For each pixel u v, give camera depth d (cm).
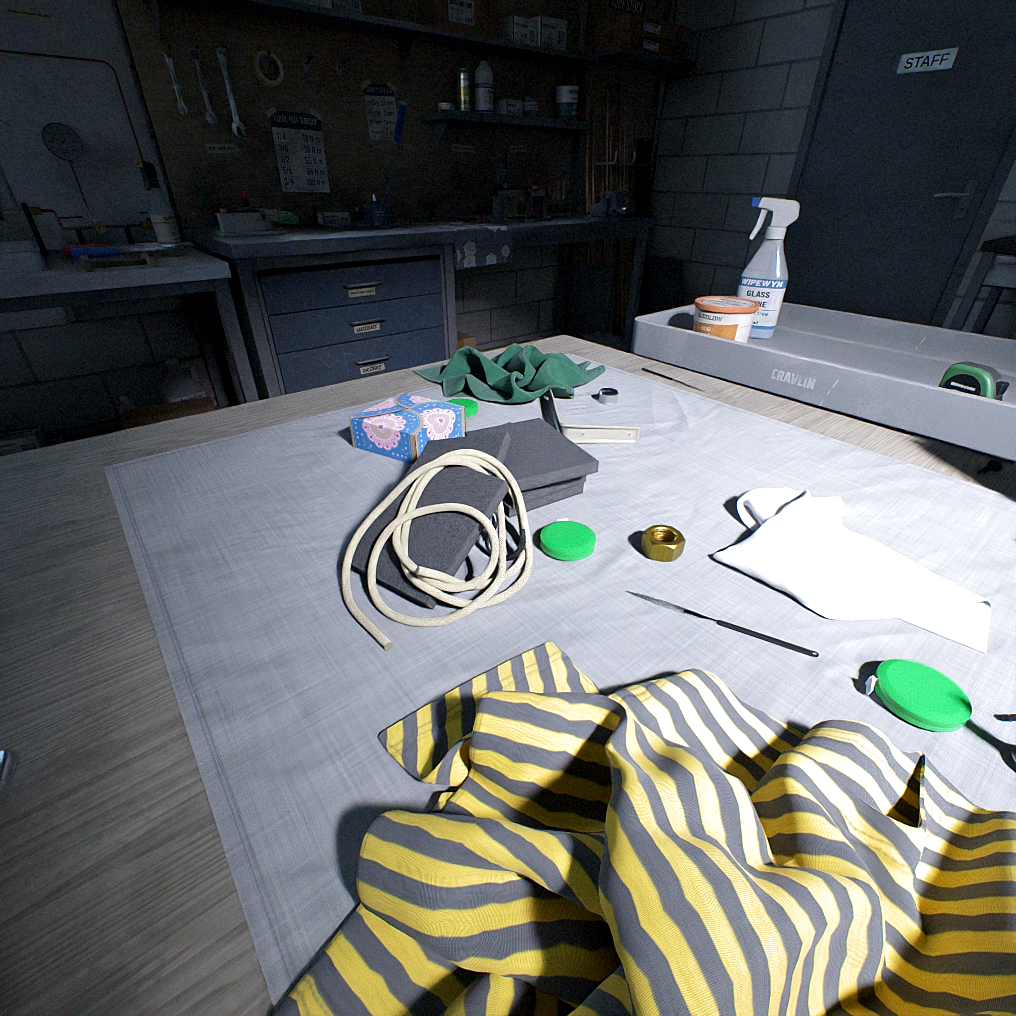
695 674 32.3
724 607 40.6
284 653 36.4
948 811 27.0
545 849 21.1
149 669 35.5
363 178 240.4
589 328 339.8
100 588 42.3
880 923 20.2
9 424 201.1
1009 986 18.9
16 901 24.1
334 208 238.1
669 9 299.9
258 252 168.5
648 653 36.6
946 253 253.4
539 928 20.5
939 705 31.6
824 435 68.3
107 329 207.4
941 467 60.9
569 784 26.0
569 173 311.8
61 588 42.3
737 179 314.0
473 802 26.8
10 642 37.4
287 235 186.8
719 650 36.9
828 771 25.7
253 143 209.6
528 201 243.5
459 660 36.0
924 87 240.3
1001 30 217.1
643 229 277.0
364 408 74.7
